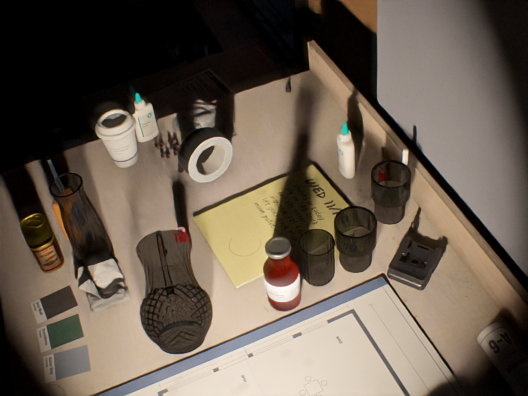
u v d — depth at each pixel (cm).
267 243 117.4
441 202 129.1
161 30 380.5
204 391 114.8
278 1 389.4
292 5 229.2
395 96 143.2
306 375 114.9
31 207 153.0
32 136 323.7
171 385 116.2
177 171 156.1
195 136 146.2
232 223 141.6
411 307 122.8
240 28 282.5
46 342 125.7
